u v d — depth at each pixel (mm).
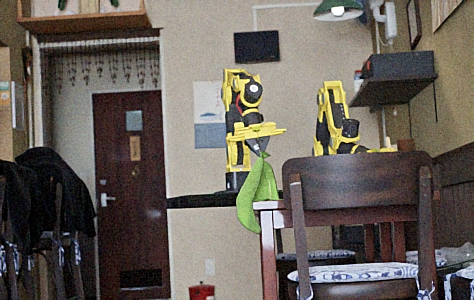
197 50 6291
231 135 2944
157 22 6318
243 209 2660
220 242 6152
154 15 6324
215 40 6296
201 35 6302
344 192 2208
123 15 5902
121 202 7748
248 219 2635
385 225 3413
